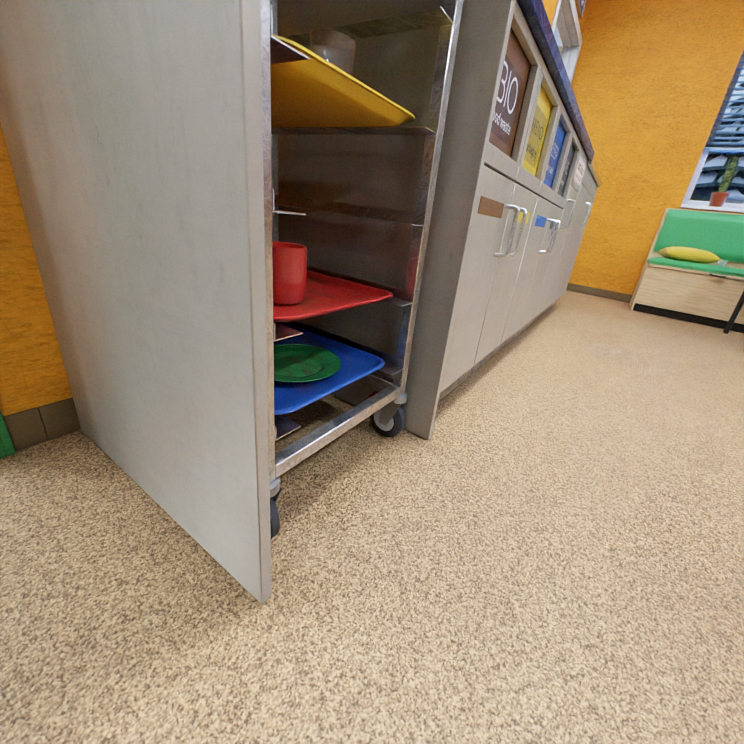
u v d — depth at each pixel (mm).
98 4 330
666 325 2659
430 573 563
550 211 1399
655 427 1117
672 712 432
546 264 1690
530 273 1436
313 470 747
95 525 568
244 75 258
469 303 903
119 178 394
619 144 3211
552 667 461
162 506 607
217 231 322
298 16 783
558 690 439
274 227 921
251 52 257
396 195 766
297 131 760
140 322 462
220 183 302
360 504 677
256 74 265
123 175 387
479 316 1013
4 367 646
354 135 784
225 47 259
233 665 422
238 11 244
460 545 618
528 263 1348
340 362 740
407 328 765
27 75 454
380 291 742
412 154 723
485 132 638
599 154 3308
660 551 660
